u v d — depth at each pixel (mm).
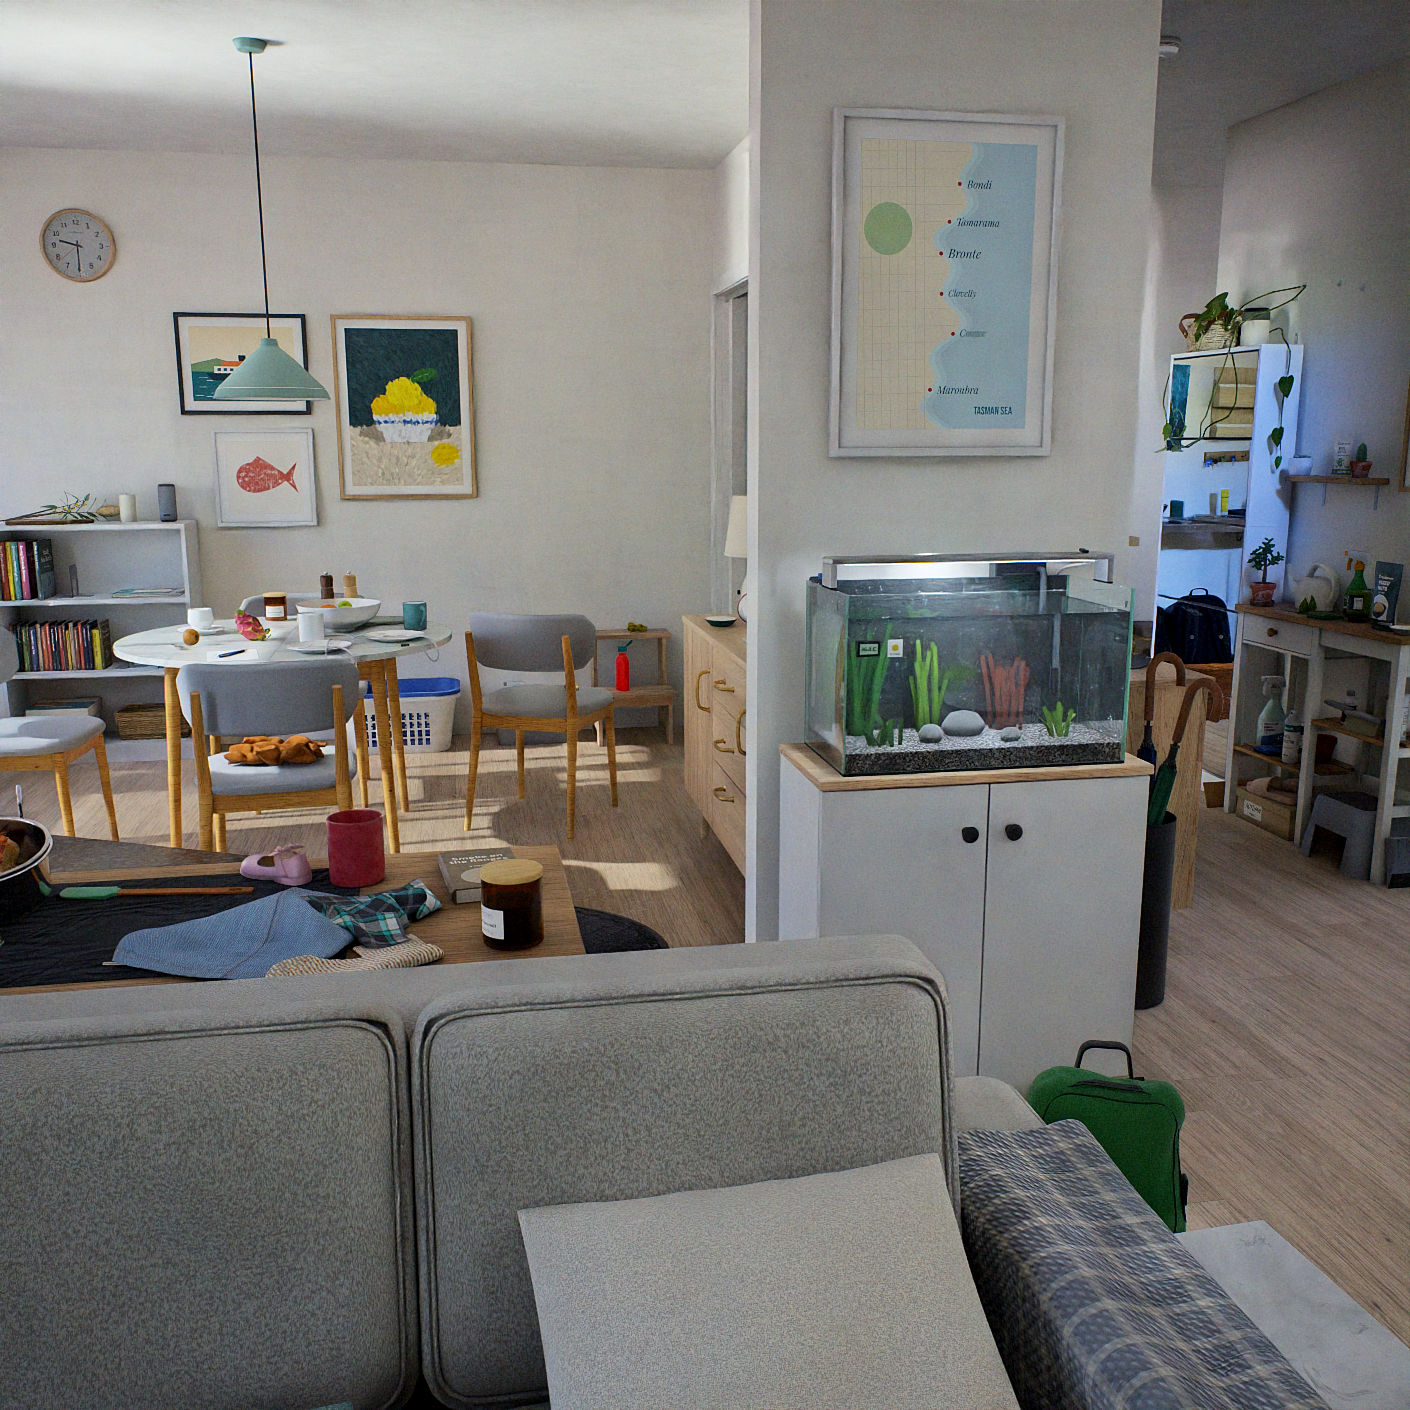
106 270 5769
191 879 1991
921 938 2705
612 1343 1169
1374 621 4279
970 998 2752
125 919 1825
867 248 2777
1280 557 5052
